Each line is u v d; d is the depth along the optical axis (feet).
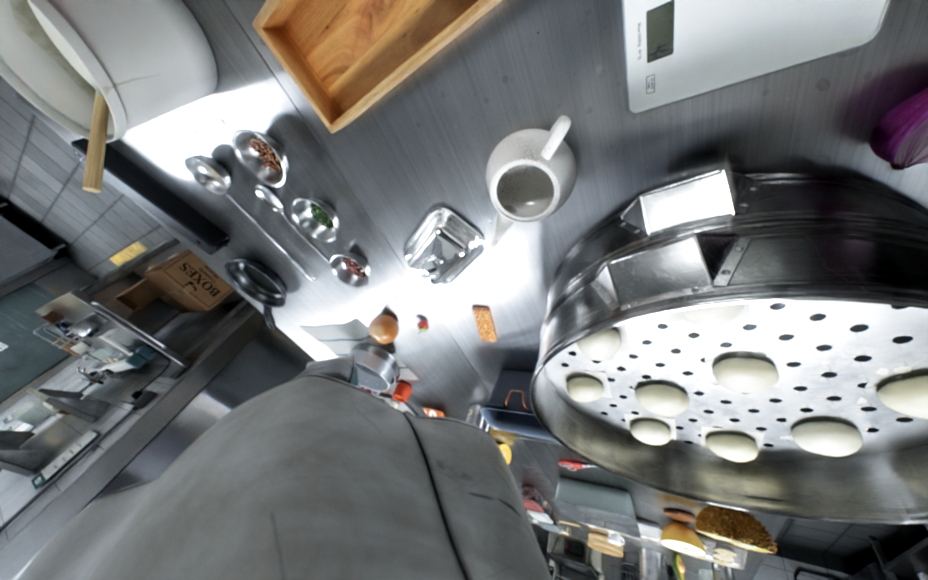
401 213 2.018
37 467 6.069
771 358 1.290
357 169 1.887
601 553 10.091
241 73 1.692
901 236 0.897
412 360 3.454
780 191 1.120
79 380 9.950
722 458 1.919
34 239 11.008
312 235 2.259
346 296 2.958
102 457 5.246
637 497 4.131
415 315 2.802
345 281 2.545
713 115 1.179
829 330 1.123
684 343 1.386
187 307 7.585
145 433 5.710
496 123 1.449
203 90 1.727
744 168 1.263
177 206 2.678
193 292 7.046
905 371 1.139
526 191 1.612
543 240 1.812
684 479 1.911
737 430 1.693
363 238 2.306
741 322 1.217
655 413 1.692
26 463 5.900
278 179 2.029
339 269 2.519
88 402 6.613
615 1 1.055
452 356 3.103
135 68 1.366
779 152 1.192
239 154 1.933
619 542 5.408
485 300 2.348
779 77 1.055
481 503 0.173
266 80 1.673
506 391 2.733
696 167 1.314
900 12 0.890
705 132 1.223
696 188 1.153
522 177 1.567
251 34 1.528
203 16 1.542
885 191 1.118
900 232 0.897
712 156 1.269
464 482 0.180
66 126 1.525
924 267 0.800
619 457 2.012
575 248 1.697
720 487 1.826
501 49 1.248
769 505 1.670
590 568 9.441
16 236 10.696
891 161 0.999
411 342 3.174
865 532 7.775
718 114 1.173
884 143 0.977
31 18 1.422
